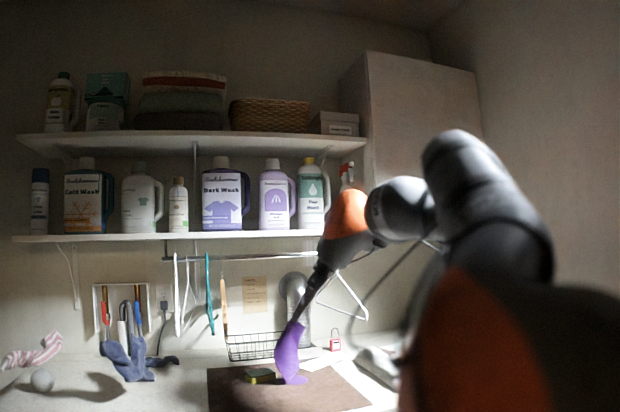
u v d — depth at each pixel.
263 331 1.433
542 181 1.156
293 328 1.007
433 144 0.559
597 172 0.935
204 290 1.374
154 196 1.167
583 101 0.959
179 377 1.040
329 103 1.569
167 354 1.268
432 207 0.669
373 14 1.621
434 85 1.376
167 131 1.087
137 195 1.117
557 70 1.041
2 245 1.138
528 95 1.184
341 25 1.612
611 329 0.184
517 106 1.243
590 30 0.886
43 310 1.177
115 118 1.104
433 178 0.523
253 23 1.484
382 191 0.740
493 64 1.341
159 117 1.100
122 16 1.312
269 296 1.449
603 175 0.914
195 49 1.404
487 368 0.204
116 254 1.280
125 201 1.109
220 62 1.433
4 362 0.679
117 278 1.276
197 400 0.878
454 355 0.225
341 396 0.896
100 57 1.282
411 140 1.324
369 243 0.924
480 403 0.194
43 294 1.181
